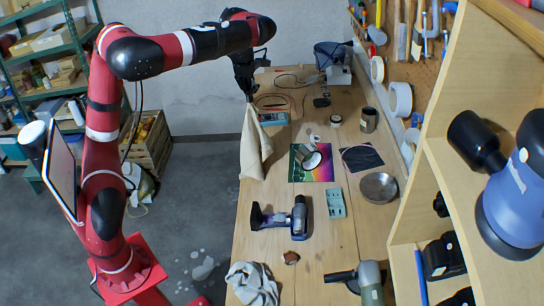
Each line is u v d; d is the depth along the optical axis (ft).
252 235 3.620
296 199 3.755
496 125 1.289
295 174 4.287
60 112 8.262
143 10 7.431
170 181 8.715
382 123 4.458
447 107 1.266
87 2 7.307
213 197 8.075
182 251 6.870
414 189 1.601
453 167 1.206
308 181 4.154
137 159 8.269
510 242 0.775
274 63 8.096
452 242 1.599
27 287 6.074
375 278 2.614
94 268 3.290
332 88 5.843
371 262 2.751
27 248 7.097
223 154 9.324
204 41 2.469
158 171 8.631
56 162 2.236
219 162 9.079
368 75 5.401
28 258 6.821
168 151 9.468
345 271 2.806
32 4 6.530
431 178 1.542
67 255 6.920
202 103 9.023
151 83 8.741
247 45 2.797
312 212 3.757
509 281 0.726
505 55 1.058
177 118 9.415
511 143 1.229
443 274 1.591
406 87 3.025
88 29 7.199
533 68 1.059
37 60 8.460
